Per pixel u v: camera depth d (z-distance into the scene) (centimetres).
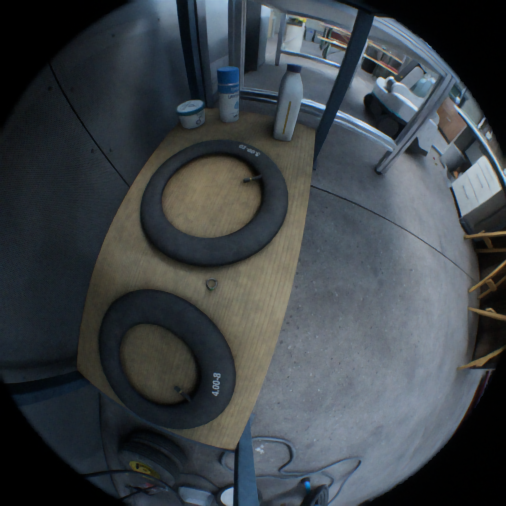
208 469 33.6
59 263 26.6
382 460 26.9
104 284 35.2
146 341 32.3
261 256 38.3
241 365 32.0
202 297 35.6
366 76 155.3
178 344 32.7
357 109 95.3
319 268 58.5
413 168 80.2
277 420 43.3
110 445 30.5
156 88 35.6
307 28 212.6
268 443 39.8
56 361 22.6
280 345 51.4
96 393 37.9
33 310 17.7
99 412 36.4
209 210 40.9
